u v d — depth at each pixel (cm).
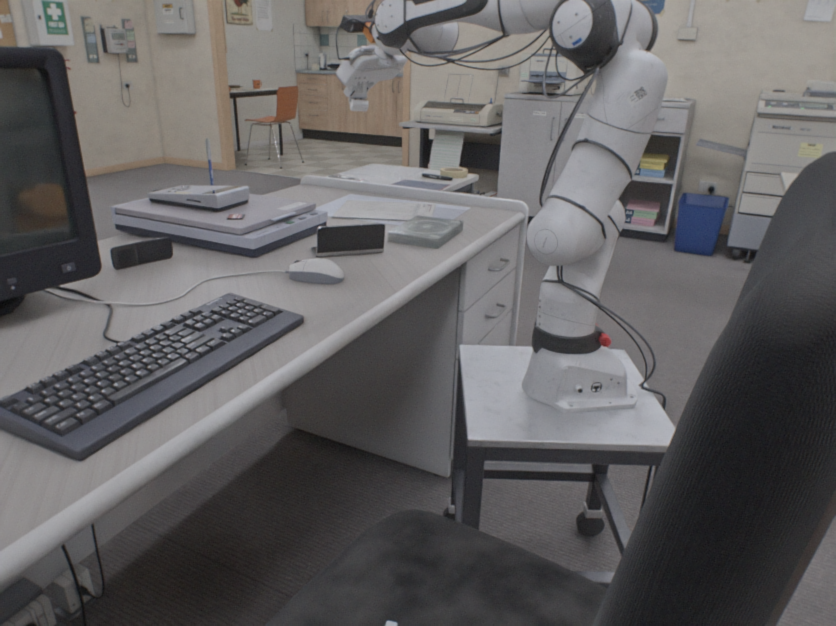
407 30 115.5
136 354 90.2
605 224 108.0
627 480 183.1
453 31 123.7
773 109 342.5
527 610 79.3
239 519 164.5
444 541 91.3
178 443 75.3
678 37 412.3
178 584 144.0
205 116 622.3
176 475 164.9
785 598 29.2
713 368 25.3
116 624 133.5
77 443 71.3
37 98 97.5
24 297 114.5
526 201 446.8
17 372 89.9
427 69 501.7
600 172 101.2
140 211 152.0
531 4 103.2
